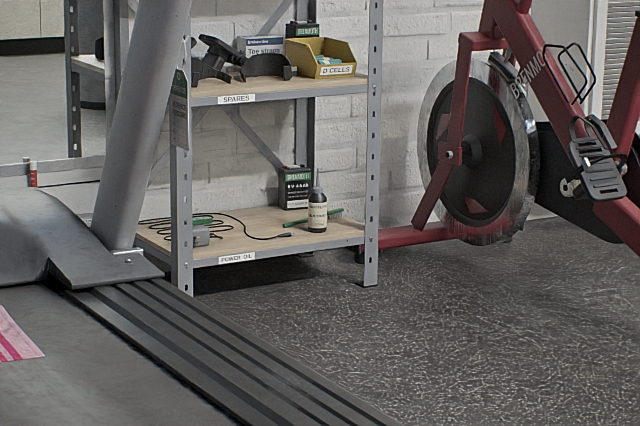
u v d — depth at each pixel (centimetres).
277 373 220.0
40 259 270.6
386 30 369.2
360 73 337.4
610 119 307.2
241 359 225.9
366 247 338.7
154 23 250.5
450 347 300.1
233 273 351.7
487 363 290.8
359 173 374.9
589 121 322.8
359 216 377.4
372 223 338.1
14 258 271.5
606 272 356.4
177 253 313.7
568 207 329.9
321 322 315.3
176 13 247.4
